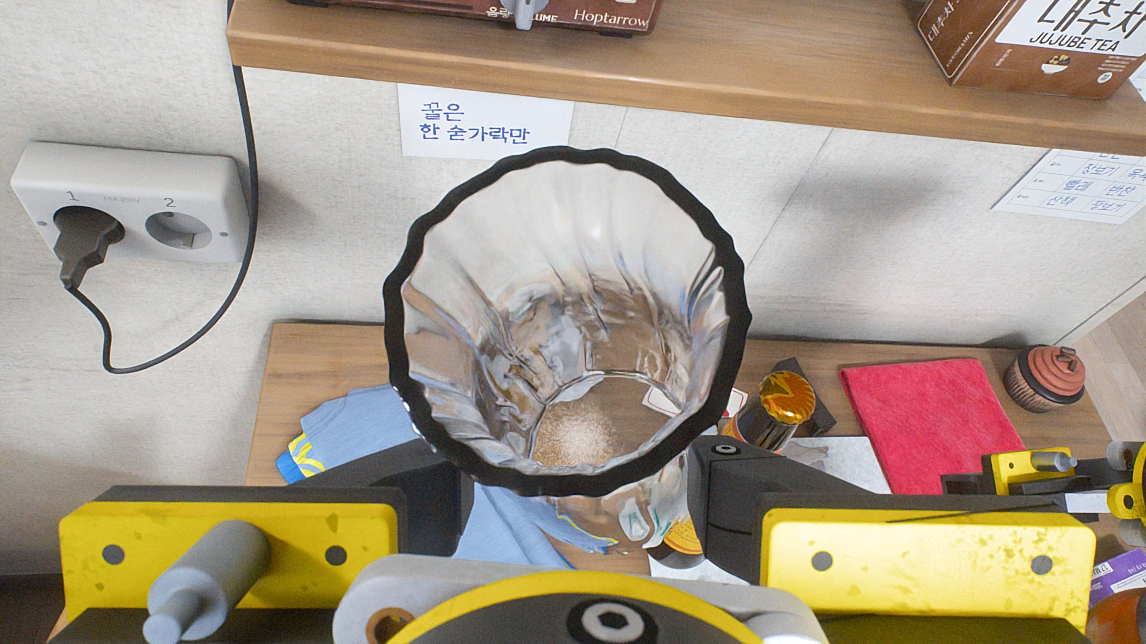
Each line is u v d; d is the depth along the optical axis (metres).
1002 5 0.368
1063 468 0.337
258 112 0.475
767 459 0.157
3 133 0.473
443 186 0.543
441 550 0.155
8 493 0.913
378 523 0.100
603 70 0.351
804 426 0.693
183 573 0.087
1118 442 0.345
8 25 0.414
